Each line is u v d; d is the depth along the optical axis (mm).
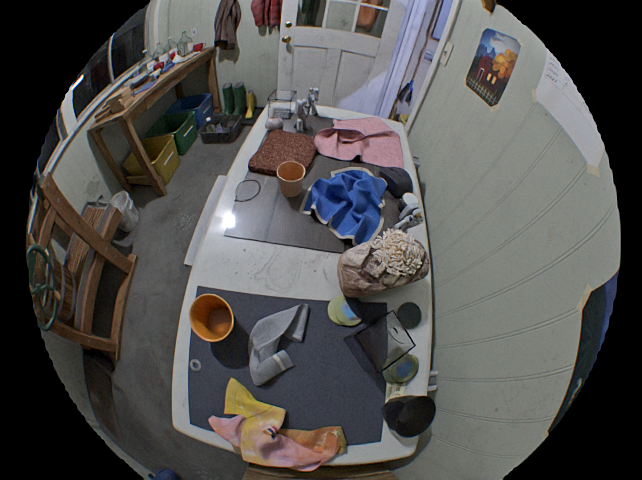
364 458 271
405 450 279
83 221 609
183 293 1162
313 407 320
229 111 1886
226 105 1823
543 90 146
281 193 512
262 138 601
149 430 642
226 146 1735
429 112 697
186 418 265
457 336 433
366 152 610
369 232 489
